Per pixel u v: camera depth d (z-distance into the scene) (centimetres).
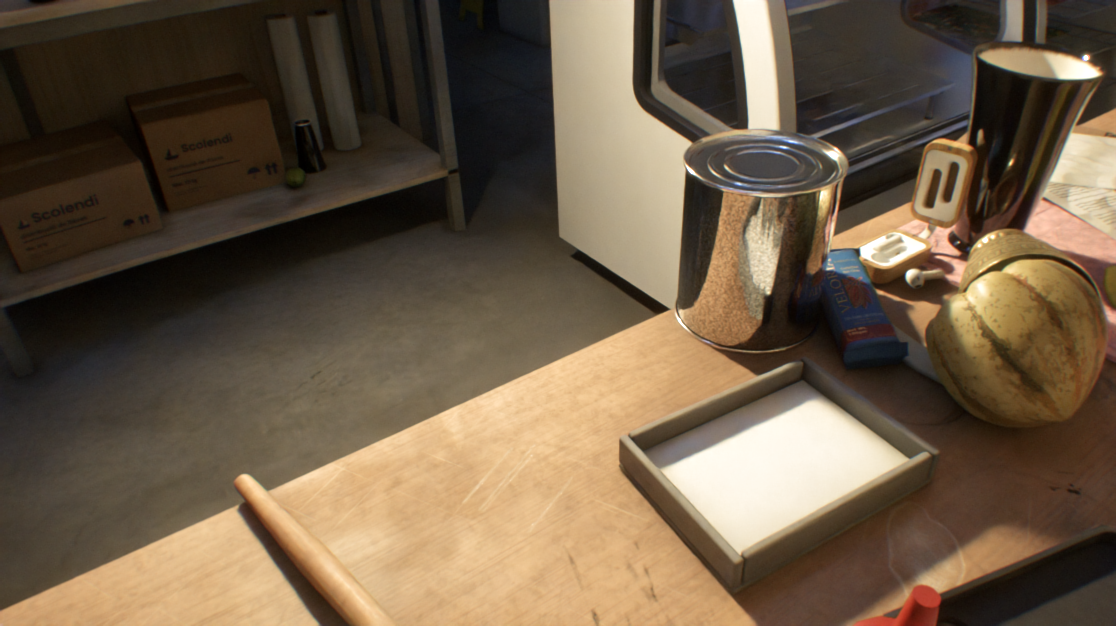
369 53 290.4
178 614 37.6
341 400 190.0
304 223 266.7
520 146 318.8
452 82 387.0
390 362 201.9
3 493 166.9
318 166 246.4
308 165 245.1
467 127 337.2
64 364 204.5
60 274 199.1
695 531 38.8
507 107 356.6
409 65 301.4
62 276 198.3
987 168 57.8
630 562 39.4
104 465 173.6
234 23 259.7
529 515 42.1
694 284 53.0
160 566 39.9
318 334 212.9
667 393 50.0
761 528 39.6
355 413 185.9
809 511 40.5
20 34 169.3
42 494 166.6
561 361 53.0
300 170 236.2
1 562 151.7
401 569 39.5
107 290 234.2
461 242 253.7
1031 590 36.9
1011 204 58.4
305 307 224.1
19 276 198.9
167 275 240.5
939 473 43.9
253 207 227.7
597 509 42.3
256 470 171.4
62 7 168.5
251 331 214.9
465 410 49.2
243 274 239.9
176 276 239.9
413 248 251.0
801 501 41.0
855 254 57.6
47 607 37.9
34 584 147.3
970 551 39.5
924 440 46.1
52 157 211.0
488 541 40.7
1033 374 41.9
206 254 250.6
